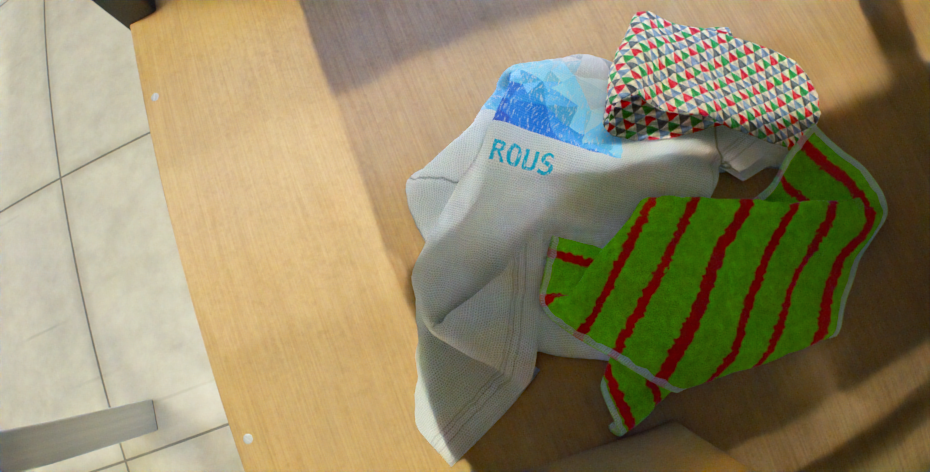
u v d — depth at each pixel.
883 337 0.315
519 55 0.367
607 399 0.304
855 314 0.319
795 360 0.317
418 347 0.324
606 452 0.297
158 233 0.586
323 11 0.384
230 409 0.333
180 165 0.368
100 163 0.609
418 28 0.376
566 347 0.316
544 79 0.323
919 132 0.338
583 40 0.366
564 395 0.322
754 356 0.302
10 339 0.574
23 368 0.566
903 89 0.345
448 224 0.324
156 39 0.390
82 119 0.623
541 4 0.373
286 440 0.327
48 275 0.586
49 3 0.667
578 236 0.331
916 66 0.348
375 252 0.347
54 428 0.398
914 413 0.303
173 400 0.549
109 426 0.469
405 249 0.346
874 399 0.308
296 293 0.345
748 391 0.315
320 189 0.357
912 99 0.343
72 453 0.410
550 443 0.318
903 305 0.317
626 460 0.273
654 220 0.316
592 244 0.331
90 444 0.436
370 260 0.346
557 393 0.323
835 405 0.309
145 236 0.587
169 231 0.586
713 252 0.319
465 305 0.307
